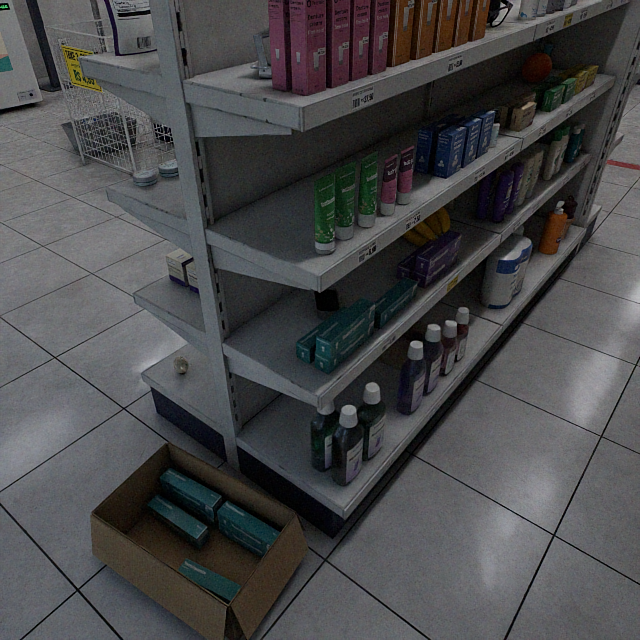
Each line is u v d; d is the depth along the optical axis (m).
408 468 1.509
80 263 2.445
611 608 1.204
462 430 1.620
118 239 2.630
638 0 1.899
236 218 1.085
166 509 1.352
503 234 1.650
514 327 2.032
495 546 1.320
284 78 0.818
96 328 2.048
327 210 0.915
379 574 1.265
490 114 1.311
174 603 1.140
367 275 1.453
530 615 1.191
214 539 1.336
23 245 2.586
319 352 1.115
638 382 1.785
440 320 1.820
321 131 1.249
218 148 1.022
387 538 1.338
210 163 1.020
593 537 1.340
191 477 1.410
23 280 2.330
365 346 1.208
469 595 1.226
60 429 1.639
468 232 1.651
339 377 1.126
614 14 1.958
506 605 1.208
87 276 2.354
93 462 1.536
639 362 1.866
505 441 1.585
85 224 2.765
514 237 1.883
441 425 1.637
